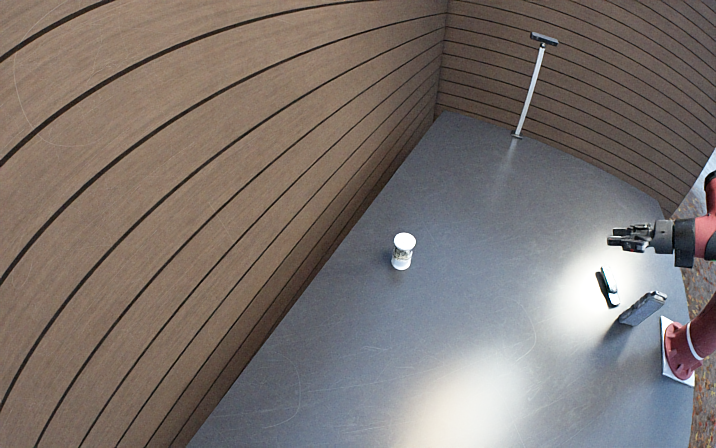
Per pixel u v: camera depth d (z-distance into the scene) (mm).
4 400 157
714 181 237
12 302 193
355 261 741
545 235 776
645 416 365
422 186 930
